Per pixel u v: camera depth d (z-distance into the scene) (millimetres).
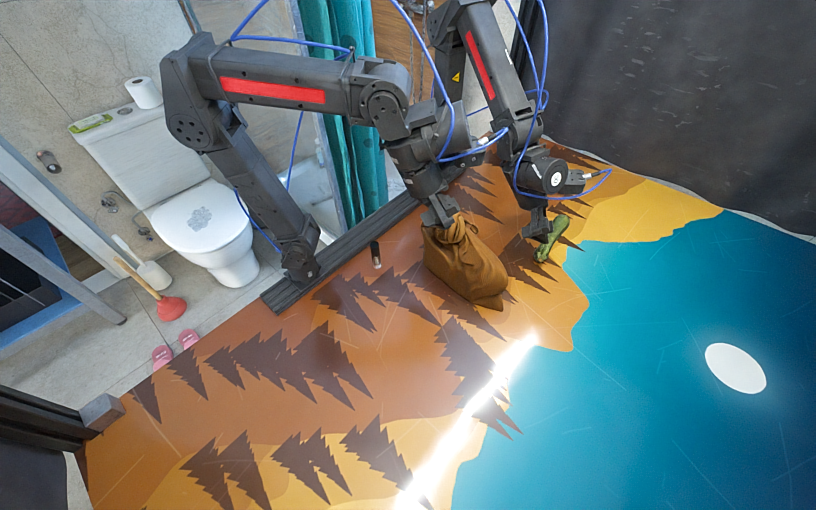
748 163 779
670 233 808
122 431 547
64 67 1280
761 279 716
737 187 816
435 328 656
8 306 1356
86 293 1463
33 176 1363
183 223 1466
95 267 1900
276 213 549
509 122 574
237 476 504
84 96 1362
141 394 585
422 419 550
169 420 557
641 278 724
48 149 1364
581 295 699
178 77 369
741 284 709
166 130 1490
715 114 781
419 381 591
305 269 669
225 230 1438
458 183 946
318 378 597
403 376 597
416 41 1781
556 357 614
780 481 488
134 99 1401
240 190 515
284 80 380
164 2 1395
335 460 515
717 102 766
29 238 1733
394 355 622
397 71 393
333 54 1087
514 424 543
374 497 484
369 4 1149
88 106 1386
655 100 833
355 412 559
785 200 785
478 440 529
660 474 496
